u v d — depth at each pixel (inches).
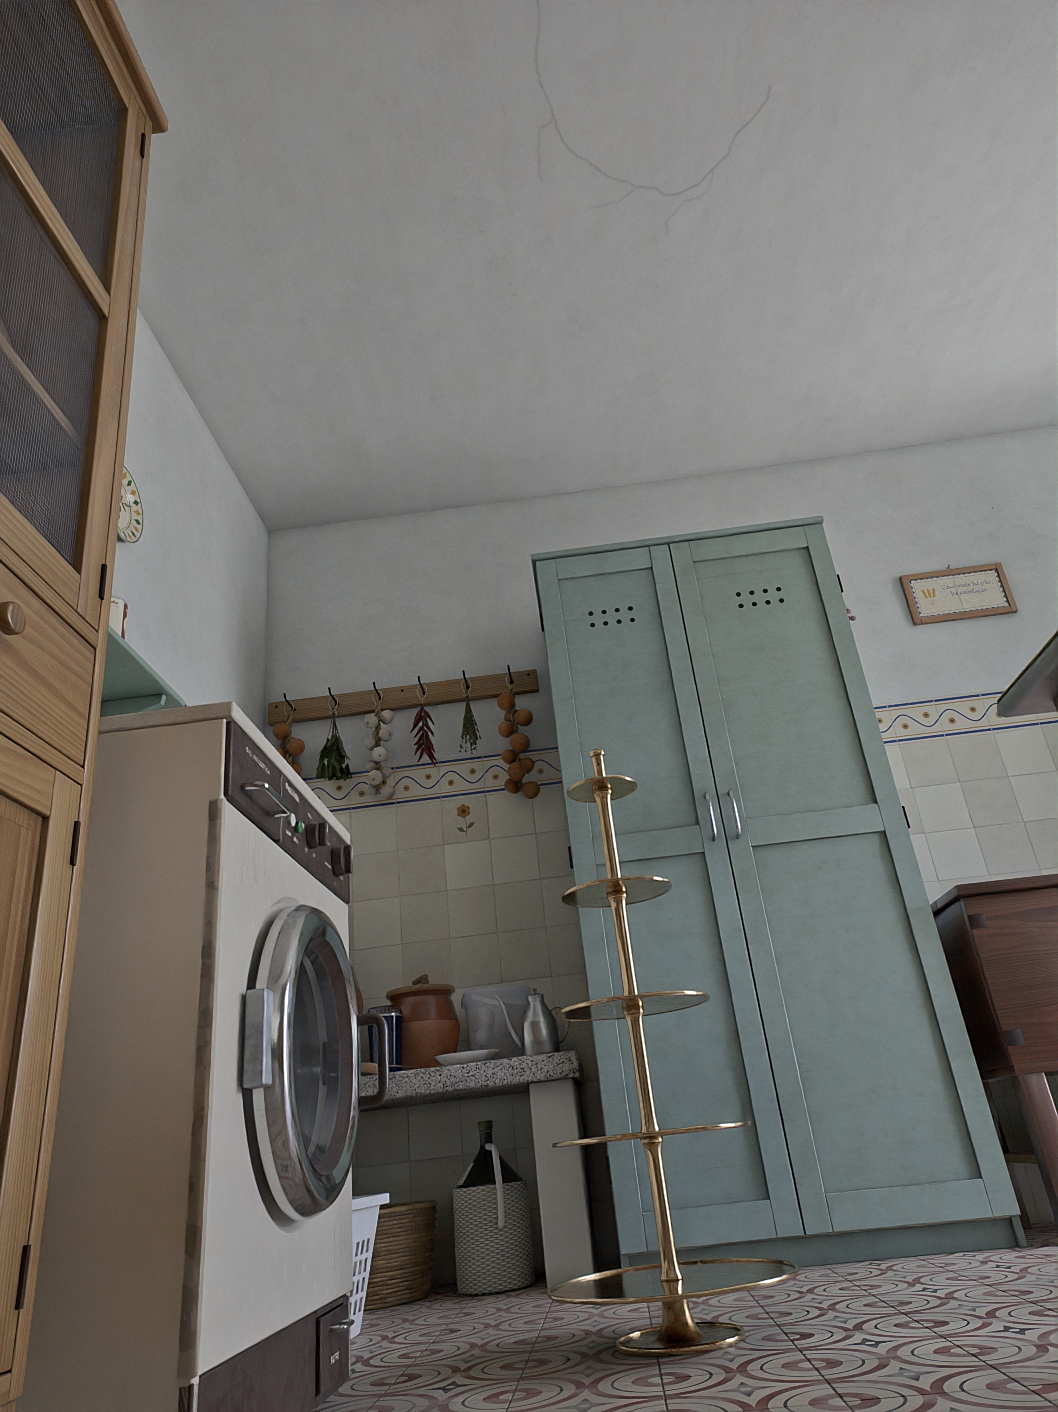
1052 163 101.82
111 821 46.60
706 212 102.19
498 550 139.39
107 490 50.23
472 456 133.18
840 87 91.80
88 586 46.79
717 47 87.24
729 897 97.58
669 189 99.29
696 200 100.78
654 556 115.31
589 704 108.14
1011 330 122.67
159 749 48.02
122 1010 42.78
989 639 127.46
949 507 136.46
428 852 120.97
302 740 124.82
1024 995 90.82
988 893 94.99
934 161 99.93
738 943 95.62
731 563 114.43
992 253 111.37
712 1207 86.31
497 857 119.99
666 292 111.08
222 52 83.43
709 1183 87.38
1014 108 95.82
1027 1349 49.64
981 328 121.76
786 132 95.18
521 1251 91.71
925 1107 88.65
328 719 130.04
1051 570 131.02
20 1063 36.85
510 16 83.10
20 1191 36.02
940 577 131.19
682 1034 92.78
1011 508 135.59
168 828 46.21
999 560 132.28
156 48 82.71
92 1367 37.30
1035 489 136.58
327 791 125.49
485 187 96.92
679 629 110.90
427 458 132.60
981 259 111.96
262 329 109.97
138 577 96.48
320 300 107.15
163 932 44.10
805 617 110.64
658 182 98.45
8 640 39.46
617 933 69.64
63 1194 39.87
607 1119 89.90
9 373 45.62
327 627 136.15
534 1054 95.35
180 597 106.66
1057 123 97.82
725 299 112.95
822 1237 85.88
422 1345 68.53
